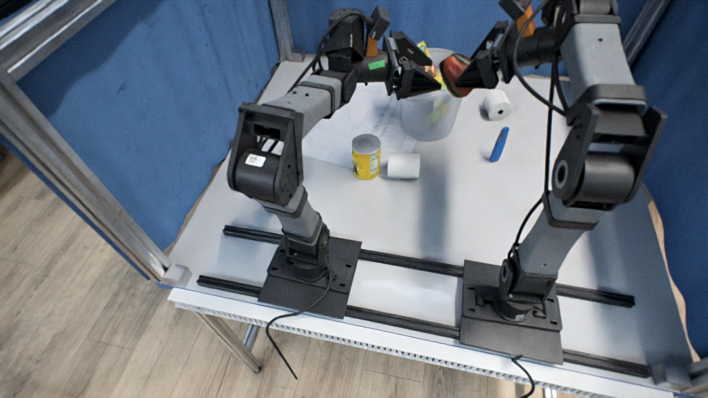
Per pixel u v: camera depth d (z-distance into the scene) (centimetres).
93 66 65.5
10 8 213.4
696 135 83.2
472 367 76.2
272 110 49.2
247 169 49.7
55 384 156.6
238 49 110.7
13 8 214.9
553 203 53.8
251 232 92.9
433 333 77.2
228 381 154.3
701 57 85.3
